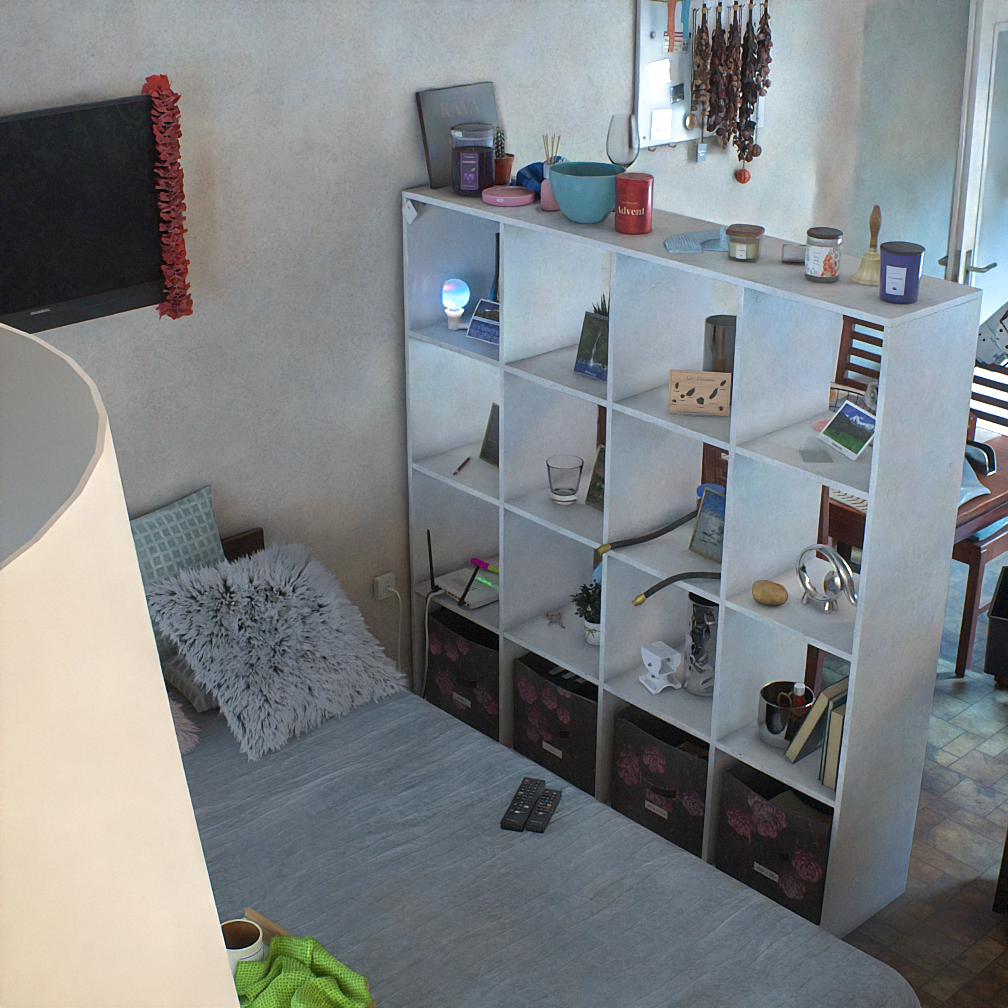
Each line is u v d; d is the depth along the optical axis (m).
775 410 3.513
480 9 4.072
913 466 3.272
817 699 3.544
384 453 4.313
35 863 0.338
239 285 3.827
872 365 5.823
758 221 5.115
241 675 3.505
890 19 5.286
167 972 0.399
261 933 2.456
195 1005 0.418
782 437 3.495
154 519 3.770
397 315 4.198
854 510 4.174
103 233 3.396
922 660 3.556
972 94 4.979
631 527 3.884
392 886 3.065
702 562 3.778
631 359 3.699
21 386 0.486
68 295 3.383
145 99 3.365
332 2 3.756
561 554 4.309
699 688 3.924
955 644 5.049
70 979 0.351
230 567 3.704
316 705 3.582
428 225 4.129
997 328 4.262
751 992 2.770
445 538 4.518
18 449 0.504
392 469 4.350
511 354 3.953
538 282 3.942
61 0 3.282
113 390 3.672
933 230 5.844
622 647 4.003
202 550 3.825
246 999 2.433
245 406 3.948
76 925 0.354
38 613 0.339
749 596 3.613
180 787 0.436
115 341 3.637
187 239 3.687
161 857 0.400
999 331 4.137
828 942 2.888
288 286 3.928
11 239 3.250
